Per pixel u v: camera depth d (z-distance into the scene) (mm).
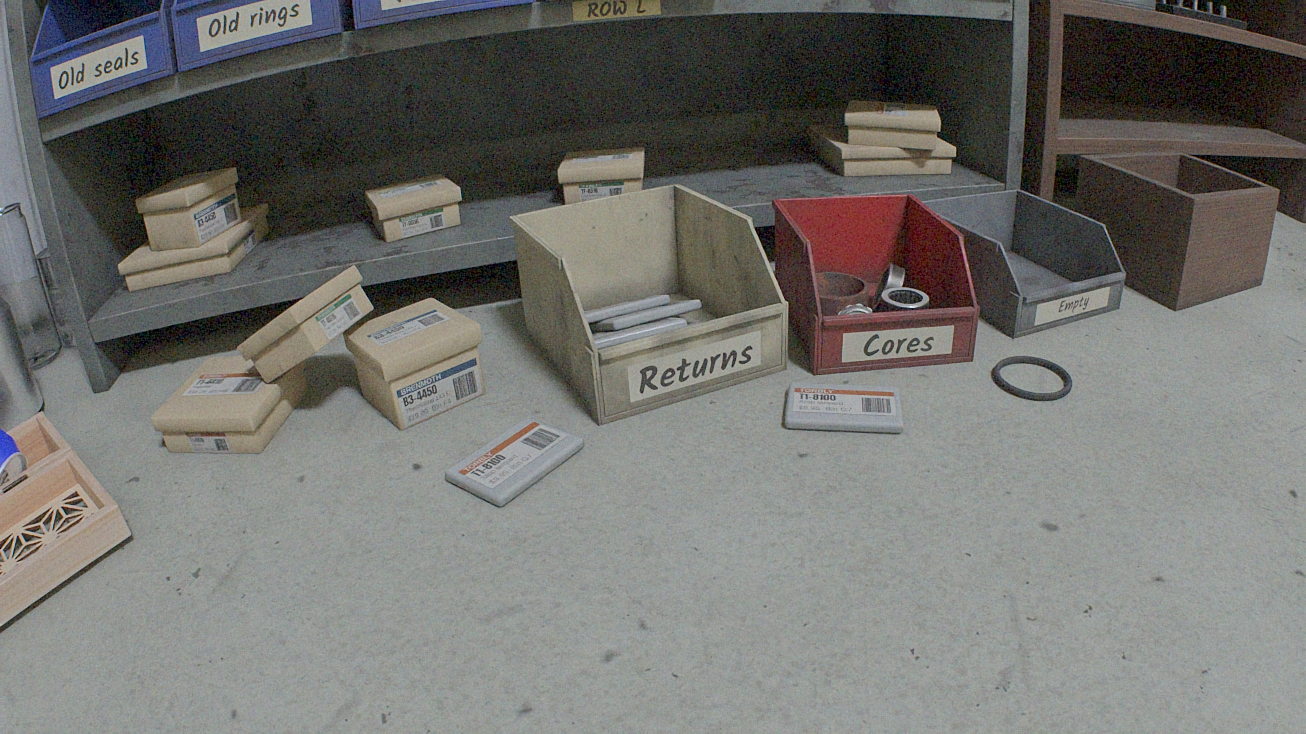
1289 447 429
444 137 834
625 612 364
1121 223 668
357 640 347
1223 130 861
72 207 540
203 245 613
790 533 409
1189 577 343
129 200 668
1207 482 410
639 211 636
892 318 534
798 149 875
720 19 850
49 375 633
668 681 325
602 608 367
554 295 535
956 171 782
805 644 340
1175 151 748
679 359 518
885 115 740
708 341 523
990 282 605
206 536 415
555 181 795
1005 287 589
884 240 668
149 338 693
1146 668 298
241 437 489
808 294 558
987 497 422
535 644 347
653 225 647
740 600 367
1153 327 600
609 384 501
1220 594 328
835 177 761
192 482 466
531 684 325
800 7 612
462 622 360
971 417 496
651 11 585
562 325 535
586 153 746
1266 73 888
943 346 552
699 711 310
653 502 439
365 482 464
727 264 594
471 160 854
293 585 381
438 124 825
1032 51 697
